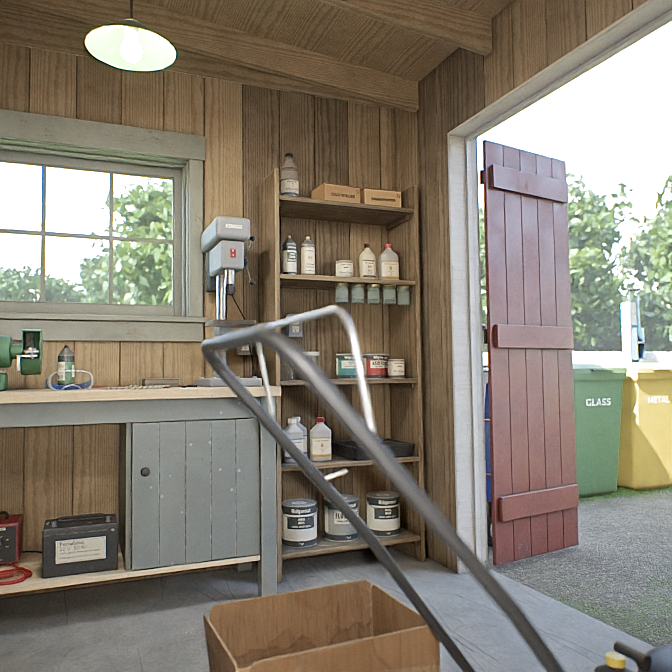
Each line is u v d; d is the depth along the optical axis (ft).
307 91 10.470
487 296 9.471
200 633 7.118
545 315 10.120
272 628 4.788
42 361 8.690
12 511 8.446
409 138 10.568
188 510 7.832
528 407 9.784
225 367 3.452
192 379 9.476
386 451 2.245
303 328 10.212
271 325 3.173
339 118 10.676
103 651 6.686
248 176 9.991
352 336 2.295
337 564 9.608
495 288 9.521
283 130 10.267
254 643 4.715
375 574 9.111
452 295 9.299
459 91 9.169
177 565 7.760
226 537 7.996
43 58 8.910
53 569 7.348
